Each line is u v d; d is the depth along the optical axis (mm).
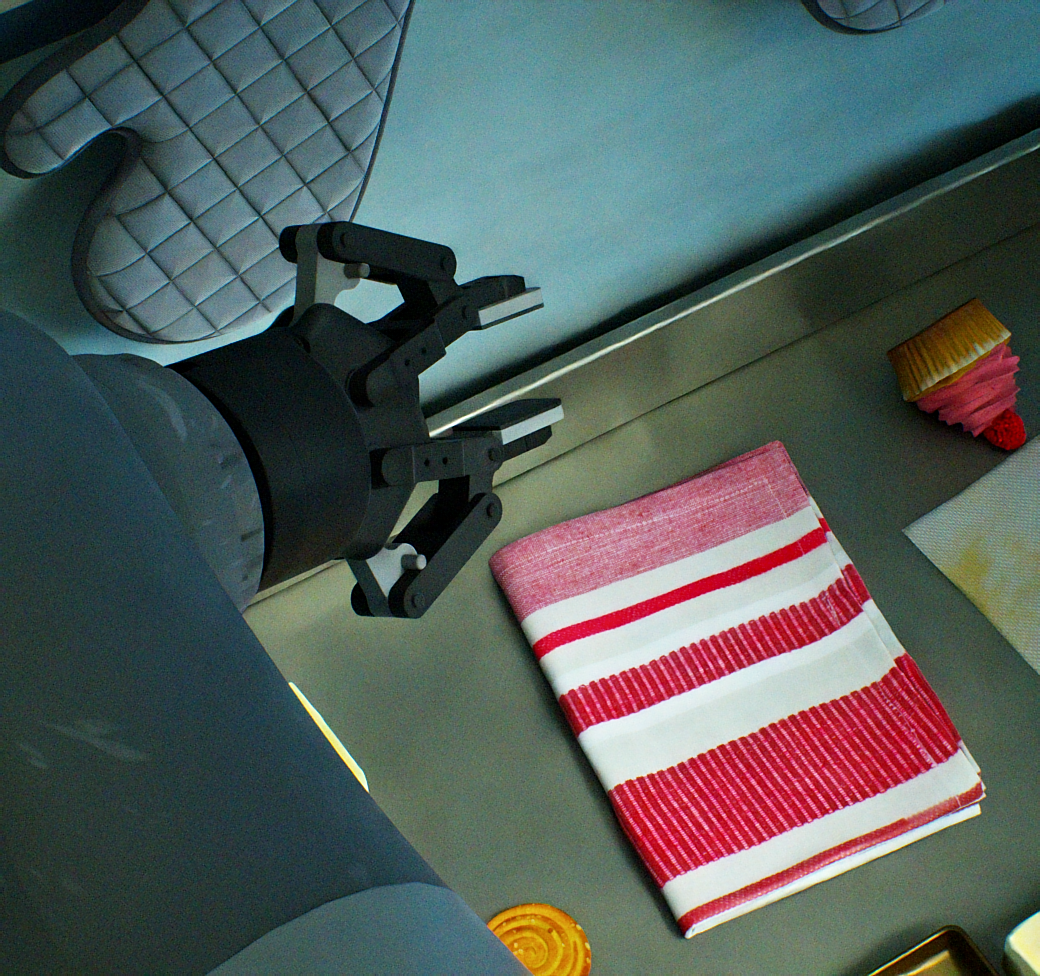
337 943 546
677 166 1305
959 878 1209
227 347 786
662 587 1302
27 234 1107
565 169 1261
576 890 1217
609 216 1307
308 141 1063
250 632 618
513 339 1342
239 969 538
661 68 1243
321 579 1328
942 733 1228
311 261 812
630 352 1328
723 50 1257
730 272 1398
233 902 550
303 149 1065
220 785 568
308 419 766
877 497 1339
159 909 547
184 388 731
